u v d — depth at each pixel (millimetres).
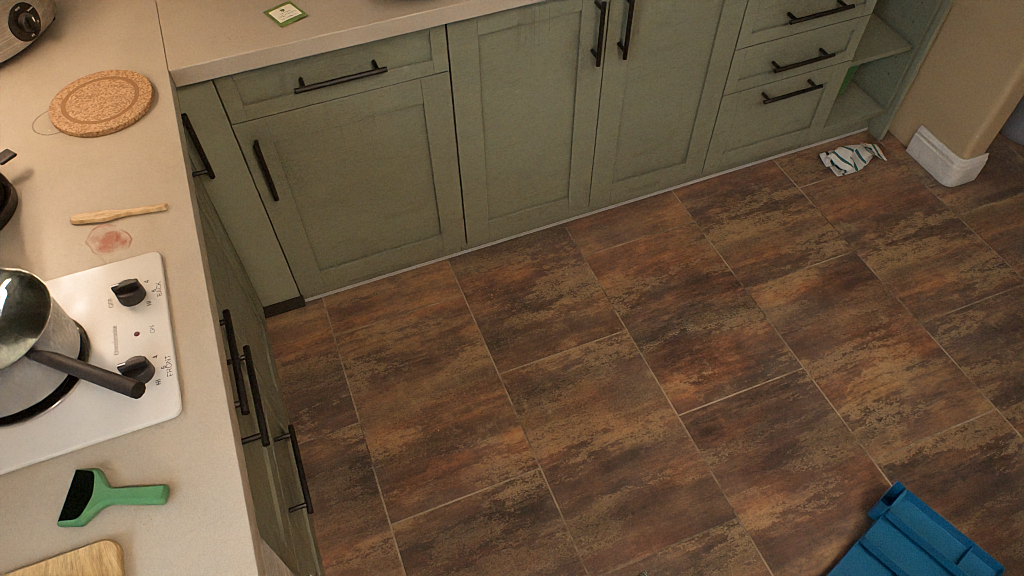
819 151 2541
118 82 1341
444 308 2159
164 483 884
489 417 1941
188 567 823
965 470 1832
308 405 1971
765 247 2282
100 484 869
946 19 2247
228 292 1575
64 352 934
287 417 1806
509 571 1701
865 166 2493
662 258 2262
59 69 1387
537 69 1771
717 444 1885
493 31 1633
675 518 1770
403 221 1997
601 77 1865
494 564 1711
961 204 2380
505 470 1851
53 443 910
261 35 1444
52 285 1061
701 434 1902
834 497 1795
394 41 1560
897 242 2286
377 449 1891
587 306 2156
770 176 2471
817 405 1948
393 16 1477
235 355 1127
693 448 1879
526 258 2270
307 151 1701
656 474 1838
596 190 2193
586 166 2094
